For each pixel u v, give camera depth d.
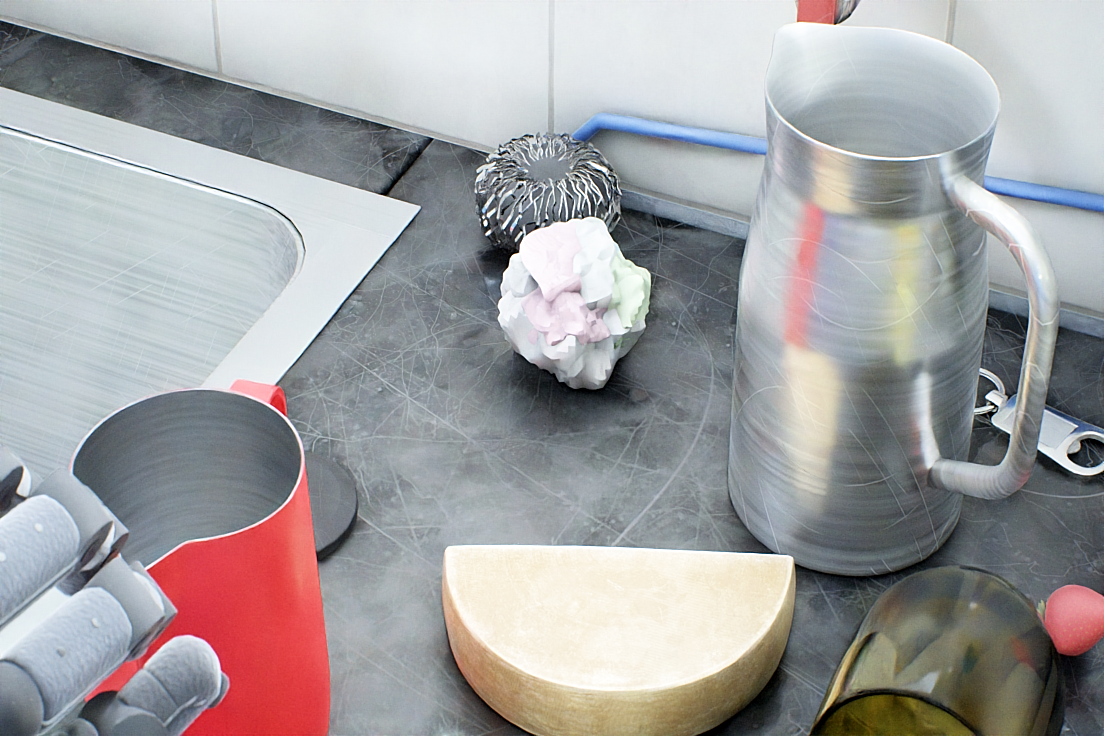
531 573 0.795
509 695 0.768
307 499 0.720
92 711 0.510
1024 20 0.922
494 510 0.869
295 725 0.736
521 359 0.947
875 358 0.785
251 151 1.078
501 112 1.064
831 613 0.825
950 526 0.851
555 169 1.007
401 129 1.096
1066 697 0.792
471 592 0.789
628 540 0.856
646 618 0.776
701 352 0.953
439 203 1.043
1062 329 0.970
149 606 0.517
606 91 1.032
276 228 1.036
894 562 0.836
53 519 0.511
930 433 0.809
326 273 0.994
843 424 0.801
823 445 0.809
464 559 0.802
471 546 0.807
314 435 0.905
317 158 1.073
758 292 0.805
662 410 0.921
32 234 1.113
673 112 1.021
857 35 0.821
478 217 1.034
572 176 0.998
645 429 0.911
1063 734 0.778
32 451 1.185
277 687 0.722
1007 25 0.927
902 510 0.824
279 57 1.108
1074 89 0.928
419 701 0.787
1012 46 0.931
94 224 1.091
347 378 0.935
